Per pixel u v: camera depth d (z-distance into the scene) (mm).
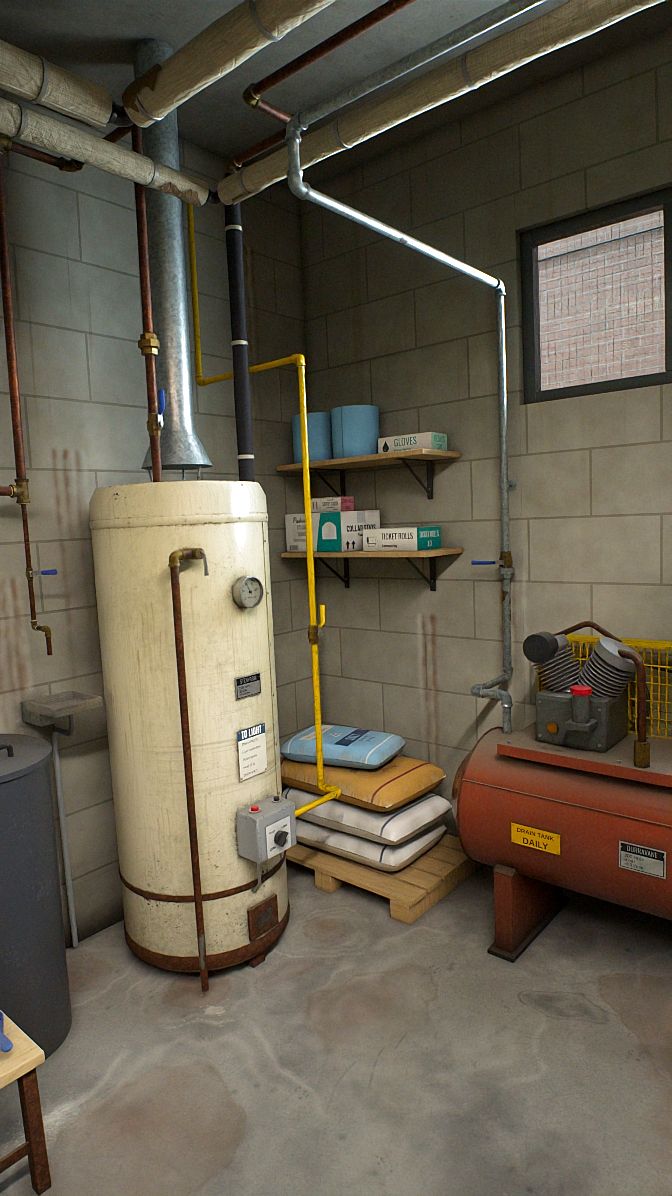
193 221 2576
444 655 2774
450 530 2693
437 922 2360
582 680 2059
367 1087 1668
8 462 2094
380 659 2985
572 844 1948
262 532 2122
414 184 2622
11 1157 1369
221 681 2003
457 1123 1551
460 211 2513
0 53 1289
